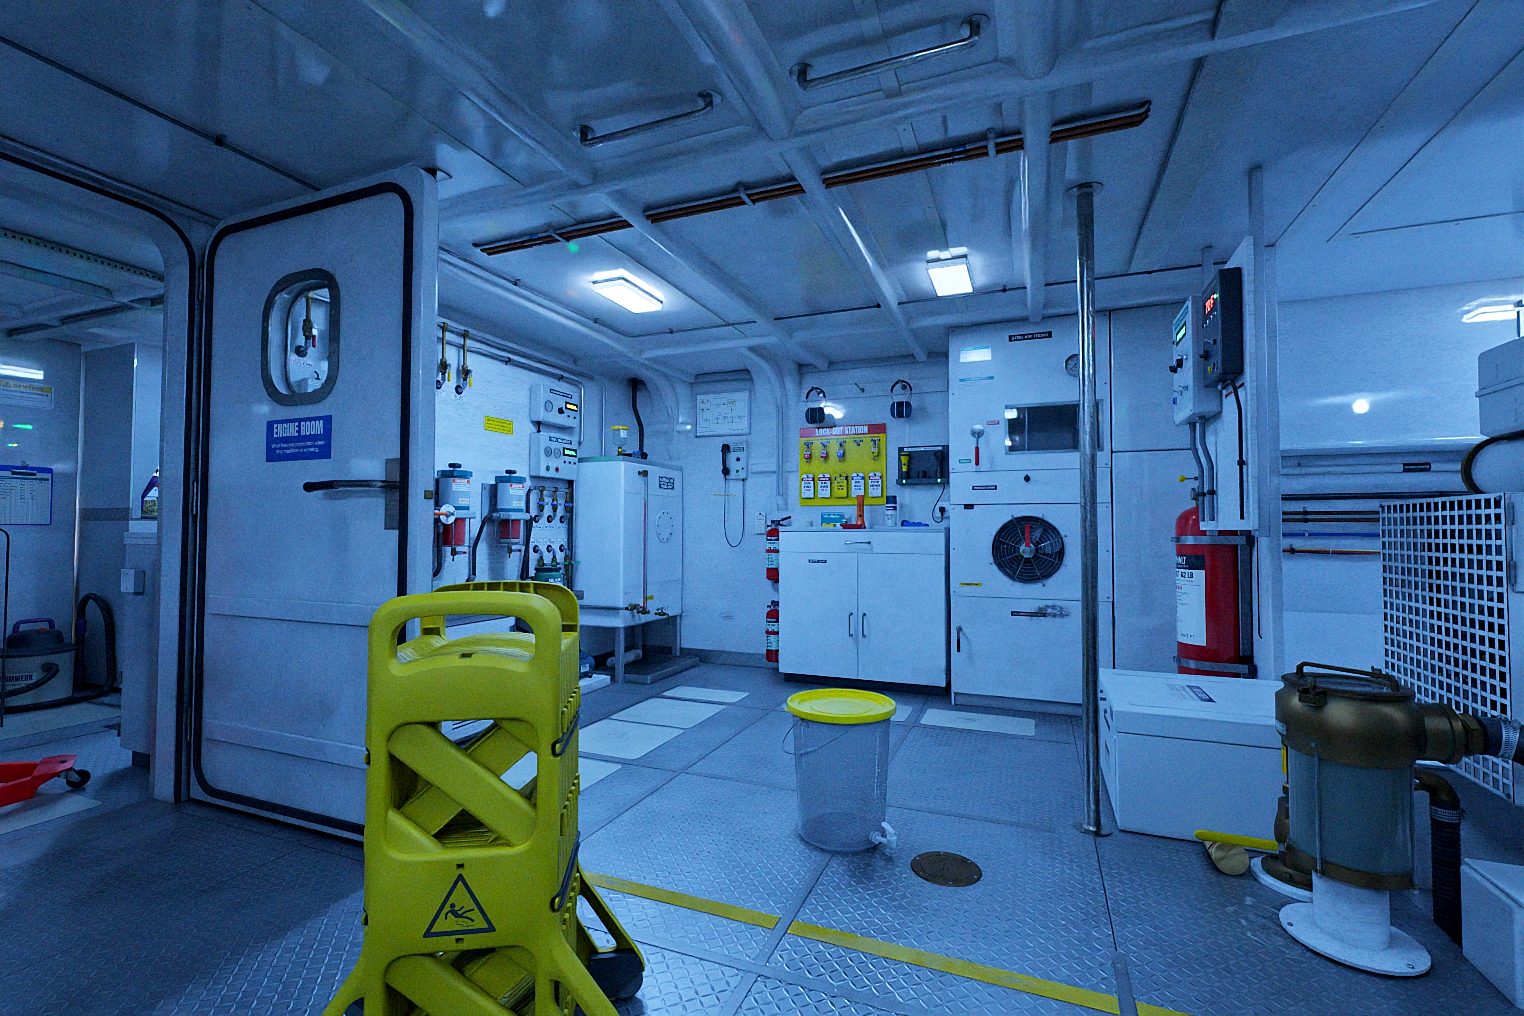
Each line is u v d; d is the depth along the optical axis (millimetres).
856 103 1629
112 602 3644
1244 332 1935
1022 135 1733
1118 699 2105
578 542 3974
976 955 1396
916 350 3700
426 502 1848
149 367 3693
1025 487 3272
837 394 4155
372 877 991
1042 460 3250
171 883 1672
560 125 1726
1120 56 1431
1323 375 2981
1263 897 1620
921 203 2133
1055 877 1711
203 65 1505
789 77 1541
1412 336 2868
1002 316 3131
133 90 1592
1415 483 3097
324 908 1563
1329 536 3213
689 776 2404
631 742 2781
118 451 3664
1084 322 2019
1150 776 1954
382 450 1882
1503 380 1858
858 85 1568
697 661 4368
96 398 3764
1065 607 3189
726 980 1317
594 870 1740
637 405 4696
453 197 2102
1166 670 3024
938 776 2410
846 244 2354
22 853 1818
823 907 1572
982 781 2363
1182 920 1524
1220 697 2133
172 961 1371
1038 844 1890
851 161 1891
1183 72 1521
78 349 3786
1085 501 2005
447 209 2160
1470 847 1946
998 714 3223
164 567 2206
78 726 2992
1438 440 2824
